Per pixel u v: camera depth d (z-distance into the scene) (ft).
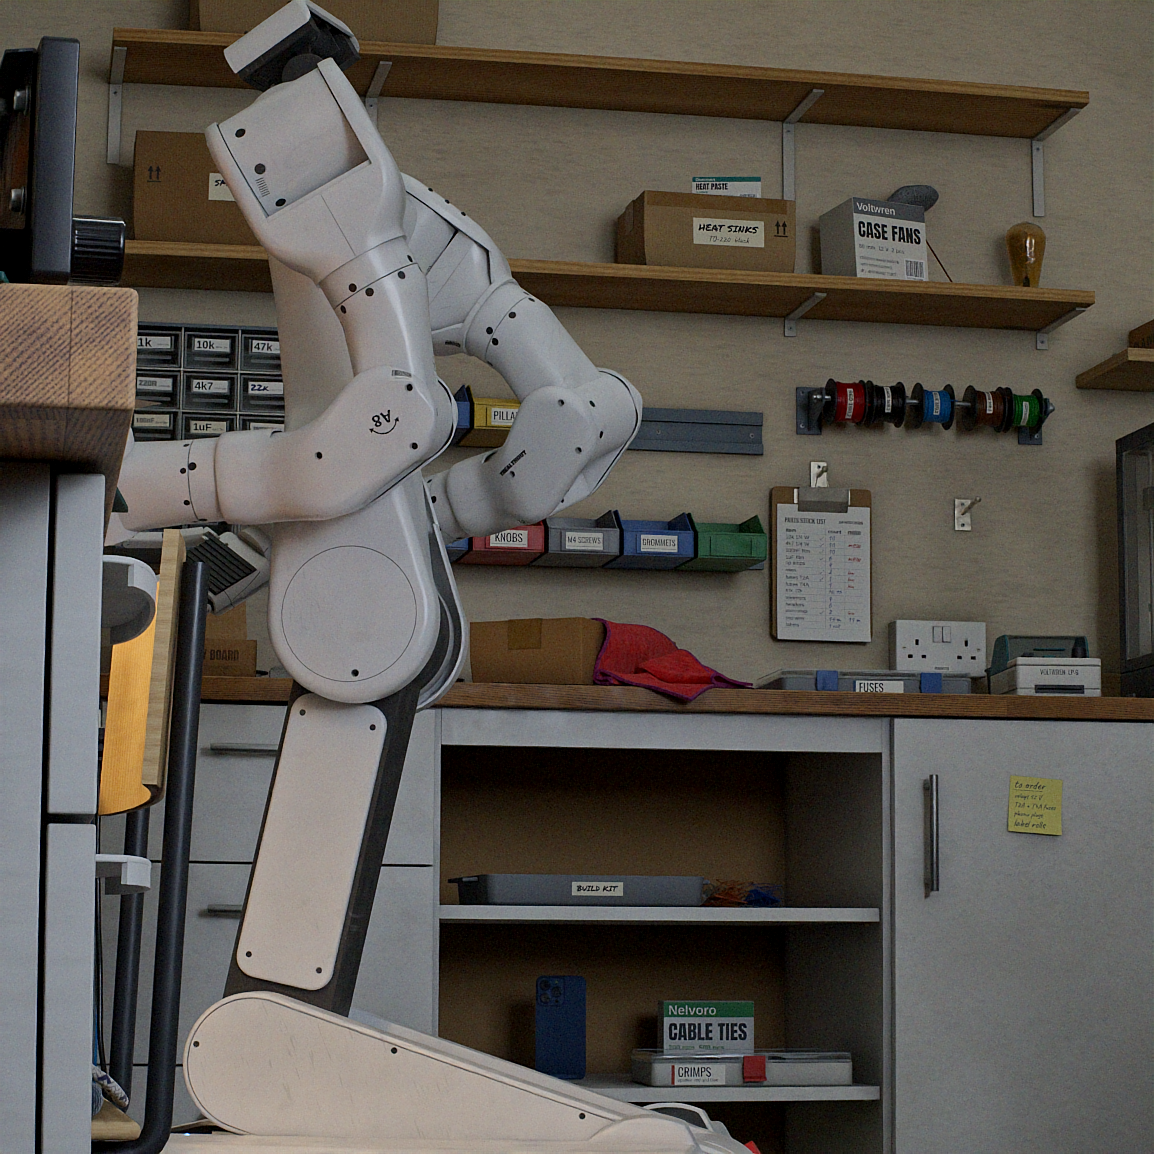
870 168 14.891
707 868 14.153
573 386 9.573
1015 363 14.908
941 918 12.567
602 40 14.697
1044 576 14.788
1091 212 15.104
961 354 14.856
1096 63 15.223
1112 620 14.830
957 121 14.788
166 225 13.491
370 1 13.798
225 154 8.235
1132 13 15.304
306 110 8.233
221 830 12.011
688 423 14.512
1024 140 15.082
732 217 14.054
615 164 14.624
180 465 8.339
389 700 8.724
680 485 14.472
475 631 12.676
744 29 14.856
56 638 3.032
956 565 14.702
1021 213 15.024
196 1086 8.474
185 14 14.290
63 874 3.002
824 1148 13.355
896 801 12.596
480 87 14.272
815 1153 13.501
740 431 14.560
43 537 3.038
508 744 12.361
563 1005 13.253
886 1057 12.506
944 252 14.911
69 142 2.865
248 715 12.095
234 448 8.304
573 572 14.308
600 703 12.368
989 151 15.035
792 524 14.480
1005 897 12.636
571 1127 8.335
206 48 13.643
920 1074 12.459
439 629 8.865
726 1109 14.016
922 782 12.630
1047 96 14.392
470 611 14.182
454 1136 8.370
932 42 15.053
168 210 13.499
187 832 5.523
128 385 2.780
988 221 14.982
